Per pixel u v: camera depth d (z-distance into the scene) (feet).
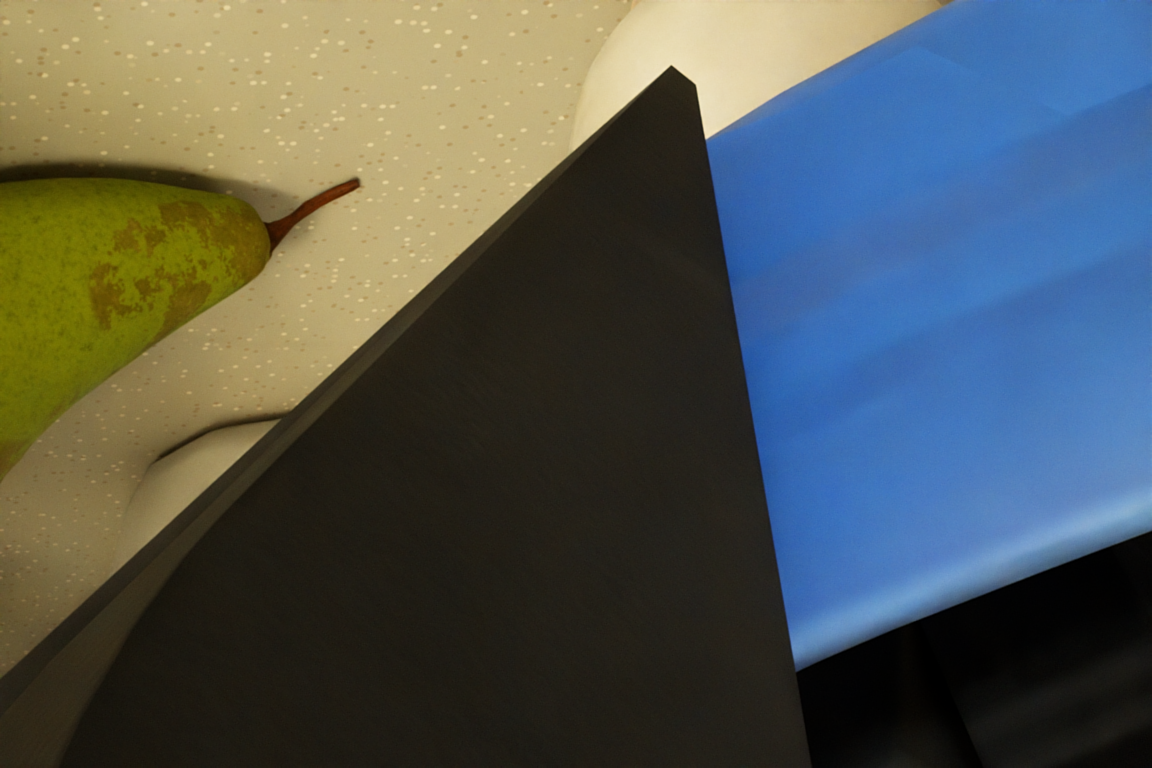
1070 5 0.284
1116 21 0.279
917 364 0.245
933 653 0.278
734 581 0.180
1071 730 0.251
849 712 0.288
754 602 0.179
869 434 0.241
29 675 0.228
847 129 0.293
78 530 1.301
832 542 0.238
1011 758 0.258
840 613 0.233
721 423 0.205
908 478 0.236
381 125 0.948
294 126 0.937
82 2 0.834
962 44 0.289
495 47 0.907
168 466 1.189
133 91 0.894
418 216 1.025
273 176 0.972
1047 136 0.274
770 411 0.257
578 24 0.902
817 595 0.236
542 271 0.201
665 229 0.237
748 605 0.178
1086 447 0.227
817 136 0.295
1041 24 0.284
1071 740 0.250
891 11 0.791
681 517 0.182
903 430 0.239
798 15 0.780
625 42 0.818
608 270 0.214
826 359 0.256
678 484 0.186
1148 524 0.222
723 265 0.242
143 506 1.193
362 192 0.997
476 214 1.032
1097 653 0.252
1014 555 0.226
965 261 0.252
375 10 0.870
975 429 0.234
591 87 0.832
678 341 0.213
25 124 0.903
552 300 0.197
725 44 0.779
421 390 0.164
